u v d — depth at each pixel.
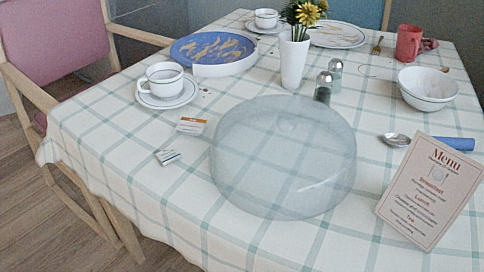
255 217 0.329
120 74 0.706
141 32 1.148
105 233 0.772
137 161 0.425
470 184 0.221
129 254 0.771
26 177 1.029
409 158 0.295
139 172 0.402
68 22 1.046
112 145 0.456
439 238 0.226
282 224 0.315
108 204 0.607
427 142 0.280
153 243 0.833
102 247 0.779
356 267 0.239
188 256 0.359
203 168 0.419
